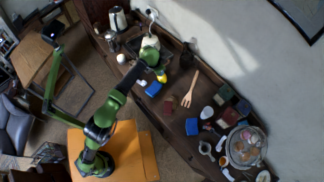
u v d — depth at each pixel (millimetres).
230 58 716
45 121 1535
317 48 251
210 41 758
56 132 1539
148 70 890
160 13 936
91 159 431
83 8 906
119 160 731
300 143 521
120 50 1005
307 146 470
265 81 593
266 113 700
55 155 1283
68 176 1244
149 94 849
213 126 805
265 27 421
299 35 301
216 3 538
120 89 382
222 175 687
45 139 1475
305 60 331
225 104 865
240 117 754
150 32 1088
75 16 2160
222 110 848
